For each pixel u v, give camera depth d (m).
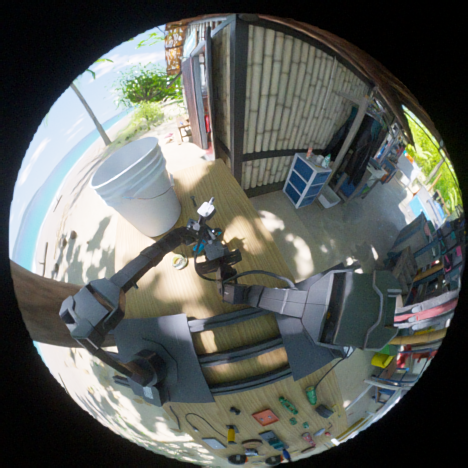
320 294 0.152
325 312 0.133
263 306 0.227
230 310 0.460
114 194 0.296
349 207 1.781
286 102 0.726
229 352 0.362
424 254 0.669
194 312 0.451
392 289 0.081
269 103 0.723
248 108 0.731
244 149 1.082
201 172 0.792
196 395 0.260
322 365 0.308
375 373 0.561
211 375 0.339
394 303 0.079
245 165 1.276
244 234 0.598
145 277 0.498
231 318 0.418
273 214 1.639
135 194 0.341
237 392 0.280
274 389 0.306
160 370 0.262
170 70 1.434
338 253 1.418
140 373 0.206
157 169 0.373
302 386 0.299
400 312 0.435
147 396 0.190
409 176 1.800
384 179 2.269
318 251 1.430
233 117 0.772
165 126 3.446
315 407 0.217
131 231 0.597
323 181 1.307
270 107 0.755
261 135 0.993
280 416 0.219
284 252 1.421
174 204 0.559
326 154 1.297
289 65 0.376
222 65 0.442
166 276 0.506
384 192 2.213
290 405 0.244
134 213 0.405
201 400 0.249
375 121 0.487
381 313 0.078
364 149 0.822
